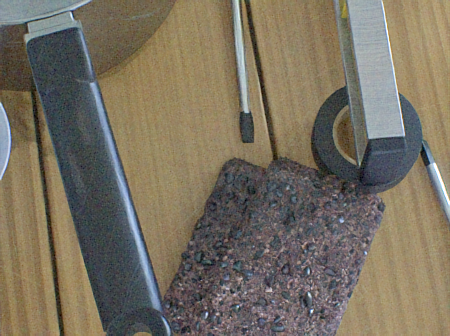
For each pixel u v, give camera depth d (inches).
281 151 22.98
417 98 23.36
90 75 18.68
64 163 18.22
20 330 21.87
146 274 17.61
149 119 23.12
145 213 22.57
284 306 20.57
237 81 23.06
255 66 23.51
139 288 17.48
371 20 21.35
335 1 23.13
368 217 21.06
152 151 22.93
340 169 22.16
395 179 22.13
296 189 21.22
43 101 18.66
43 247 22.34
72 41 18.81
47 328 21.89
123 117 23.13
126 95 23.26
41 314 21.96
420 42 23.71
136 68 23.43
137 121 23.11
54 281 22.31
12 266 22.22
